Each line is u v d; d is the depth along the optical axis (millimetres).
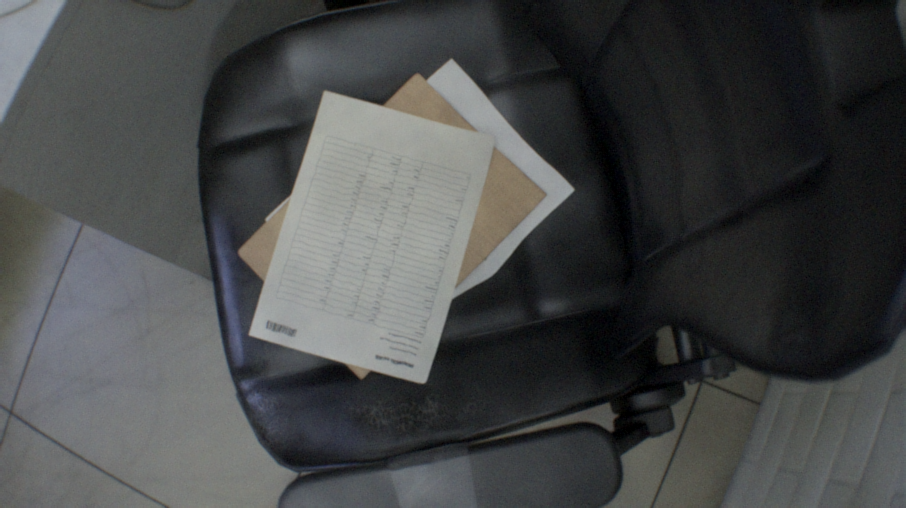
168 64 911
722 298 532
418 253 865
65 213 812
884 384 887
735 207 574
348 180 876
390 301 849
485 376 808
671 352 1339
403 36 869
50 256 1374
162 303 1358
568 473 648
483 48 876
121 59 802
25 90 652
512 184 879
